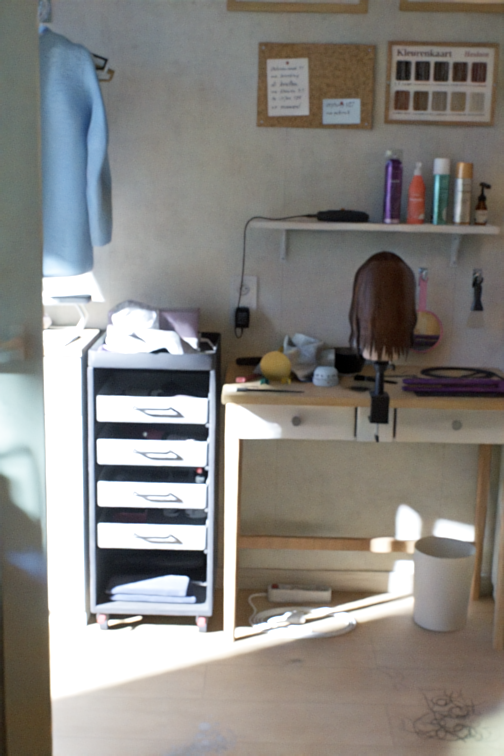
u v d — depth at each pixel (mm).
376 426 2769
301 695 2690
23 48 1714
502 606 2932
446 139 3045
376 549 3261
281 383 2866
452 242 3095
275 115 3023
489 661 2897
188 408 2848
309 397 2727
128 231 3115
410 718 2591
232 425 2822
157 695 2673
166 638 2991
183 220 3106
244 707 2625
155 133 3052
